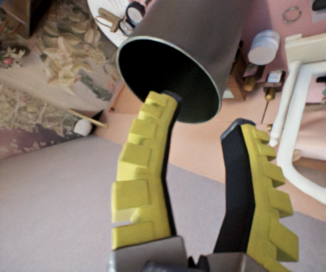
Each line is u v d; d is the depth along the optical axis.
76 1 1.380
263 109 0.562
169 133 0.078
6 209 0.580
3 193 0.697
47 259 0.369
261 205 0.067
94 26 1.494
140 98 0.401
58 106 1.390
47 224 0.477
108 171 0.757
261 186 0.072
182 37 0.193
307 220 0.371
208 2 0.223
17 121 1.232
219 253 0.064
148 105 0.082
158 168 0.064
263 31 0.420
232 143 0.096
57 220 0.488
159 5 0.226
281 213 0.069
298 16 0.361
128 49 0.286
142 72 0.379
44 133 1.350
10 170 0.954
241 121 0.096
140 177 0.060
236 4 0.257
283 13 0.367
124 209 0.052
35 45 1.245
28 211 0.551
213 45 0.216
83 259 0.357
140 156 0.064
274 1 0.357
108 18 0.977
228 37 0.243
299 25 0.379
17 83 1.206
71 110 1.416
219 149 0.610
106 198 0.559
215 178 0.573
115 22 0.984
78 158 0.986
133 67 0.343
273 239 0.059
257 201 0.068
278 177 0.077
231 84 0.524
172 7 0.213
